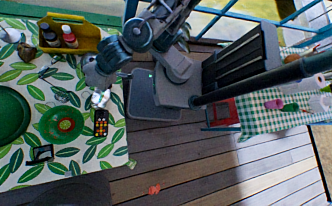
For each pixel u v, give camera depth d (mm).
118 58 370
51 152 618
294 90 1184
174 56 771
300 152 2302
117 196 1321
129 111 1255
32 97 642
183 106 825
